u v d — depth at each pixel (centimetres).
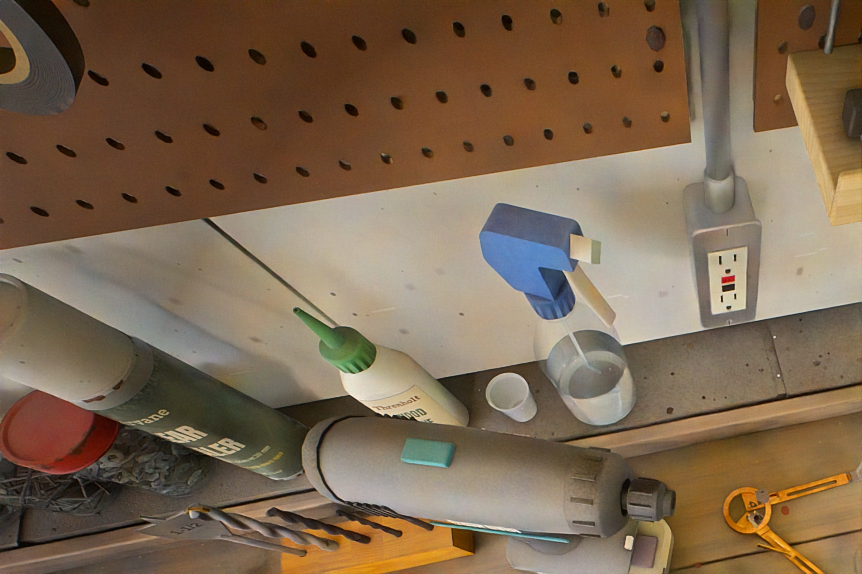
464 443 24.6
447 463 23.9
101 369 31.5
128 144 24.1
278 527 38.6
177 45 21.2
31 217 26.2
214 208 27.7
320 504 46.3
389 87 24.2
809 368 50.7
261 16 20.9
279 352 41.4
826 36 25.9
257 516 45.9
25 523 45.5
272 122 24.5
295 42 21.9
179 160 25.2
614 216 36.1
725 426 49.2
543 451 25.1
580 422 48.8
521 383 49.7
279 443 43.5
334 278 35.9
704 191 34.8
